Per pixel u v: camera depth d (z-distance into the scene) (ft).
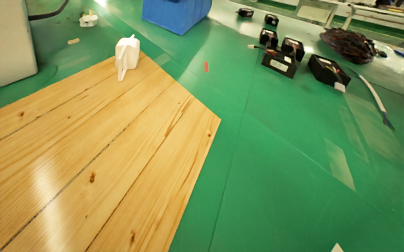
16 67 0.690
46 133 0.524
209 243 0.359
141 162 0.483
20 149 0.474
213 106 0.724
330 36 1.643
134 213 0.384
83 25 1.322
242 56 1.210
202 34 1.516
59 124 0.557
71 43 1.060
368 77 1.156
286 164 0.535
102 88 0.733
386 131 0.722
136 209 0.391
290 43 1.348
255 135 0.618
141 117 0.622
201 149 0.541
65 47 1.010
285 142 0.608
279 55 1.109
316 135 0.656
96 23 1.413
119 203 0.397
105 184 0.426
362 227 0.416
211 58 1.123
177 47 1.209
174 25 1.437
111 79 0.794
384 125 0.754
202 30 1.615
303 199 0.454
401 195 0.497
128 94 0.720
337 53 1.493
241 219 0.401
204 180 0.465
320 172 0.526
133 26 1.479
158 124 0.604
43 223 0.353
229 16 2.270
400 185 0.523
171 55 1.091
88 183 0.424
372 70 1.269
